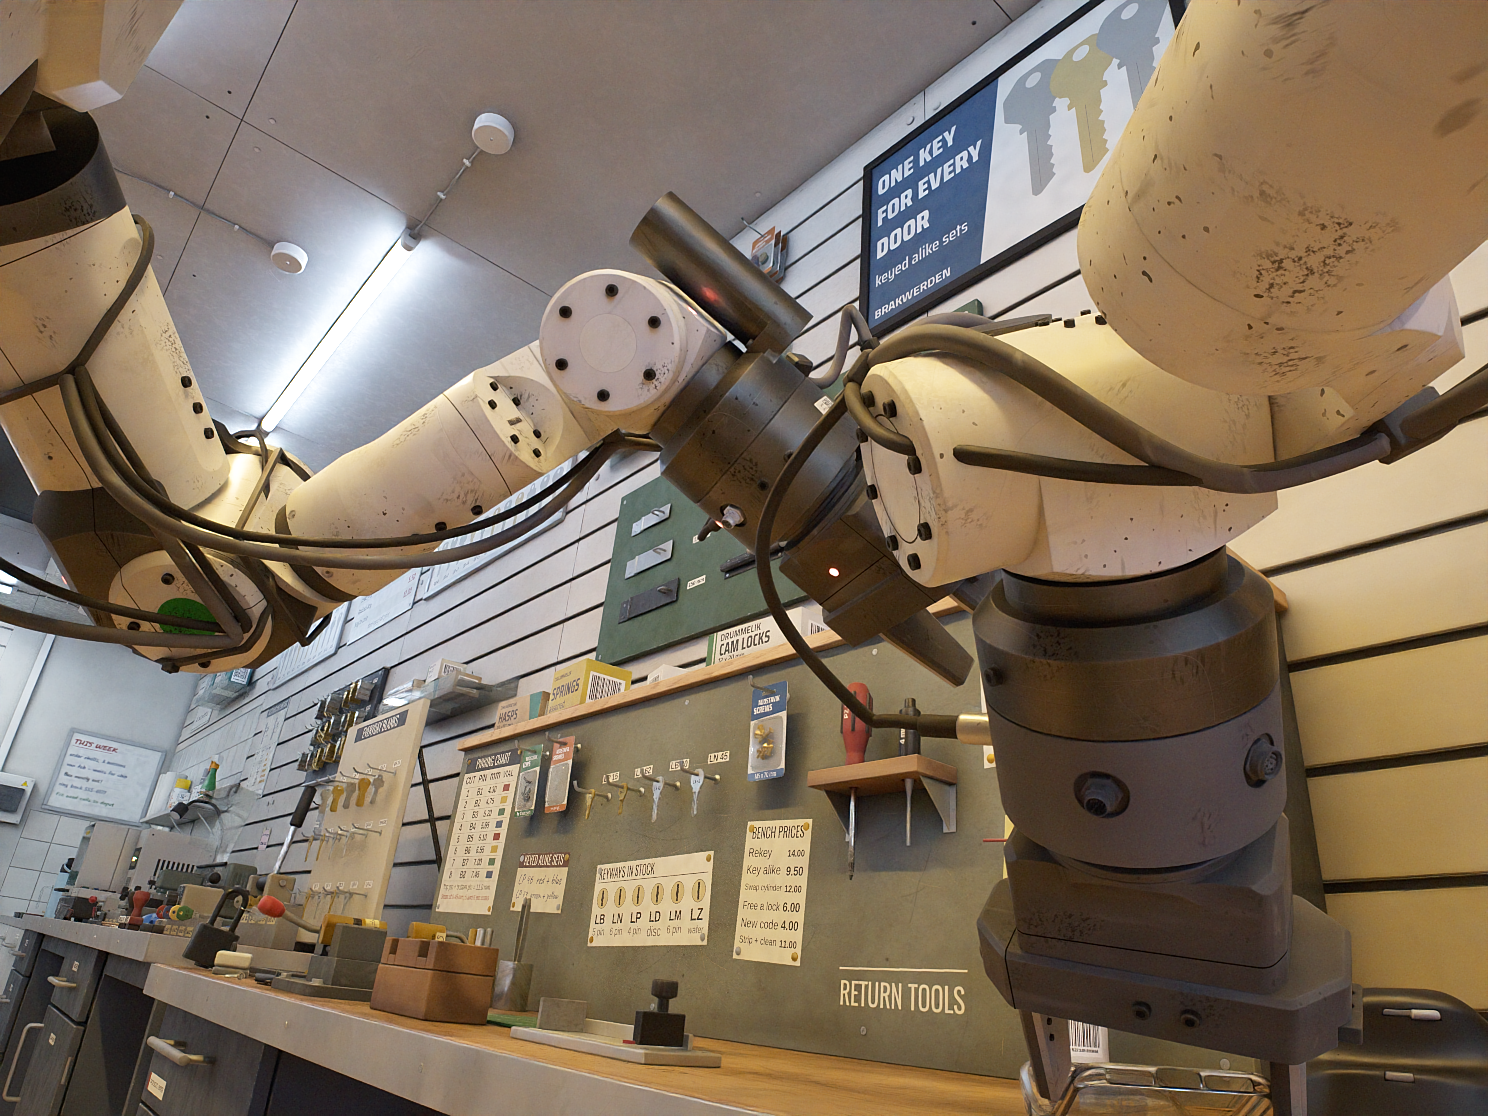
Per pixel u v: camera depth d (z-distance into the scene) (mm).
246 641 455
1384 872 739
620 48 1669
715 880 1075
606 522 2049
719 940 1034
